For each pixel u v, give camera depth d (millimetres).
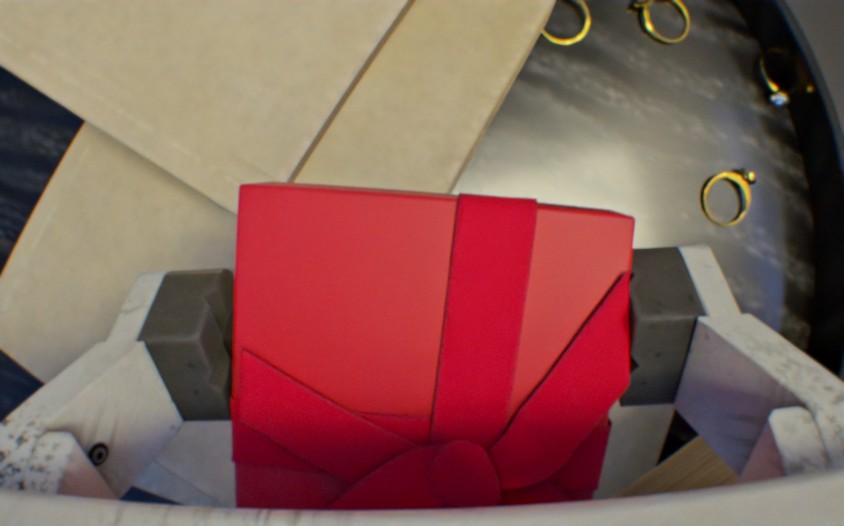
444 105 181
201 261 174
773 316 231
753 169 227
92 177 178
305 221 88
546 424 89
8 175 209
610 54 221
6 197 209
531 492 90
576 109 221
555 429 89
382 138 179
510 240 86
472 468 85
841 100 234
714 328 80
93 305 173
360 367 91
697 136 225
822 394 68
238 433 93
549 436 89
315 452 92
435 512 57
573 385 88
